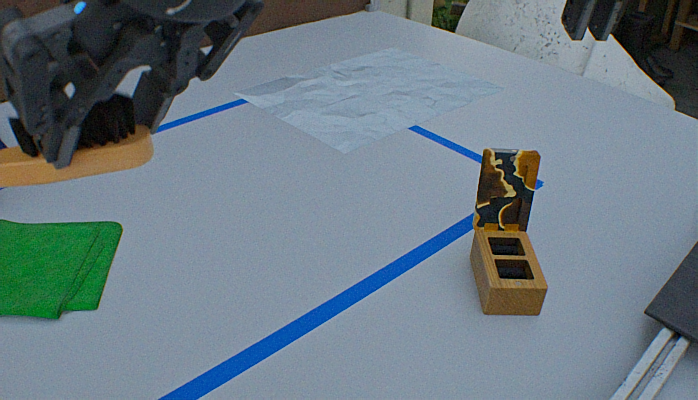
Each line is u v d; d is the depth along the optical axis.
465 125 0.941
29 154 0.303
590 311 0.578
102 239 0.643
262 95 1.015
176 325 0.545
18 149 0.312
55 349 0.508
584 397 0.485
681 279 0.567
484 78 1.130
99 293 0.570
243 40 1.281
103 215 0.693
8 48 0.204
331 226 0.691
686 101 3.037
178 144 0.854
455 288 0.605
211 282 0.599
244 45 1.251
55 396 0.464
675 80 3.326
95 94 0.247
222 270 0.616
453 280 0.616
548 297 0.596
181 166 0.799
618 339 0.544
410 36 1.344
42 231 0.647
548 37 1.773
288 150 0.847
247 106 0.975
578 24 0.408
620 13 0.405
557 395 0.487
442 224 0.702
